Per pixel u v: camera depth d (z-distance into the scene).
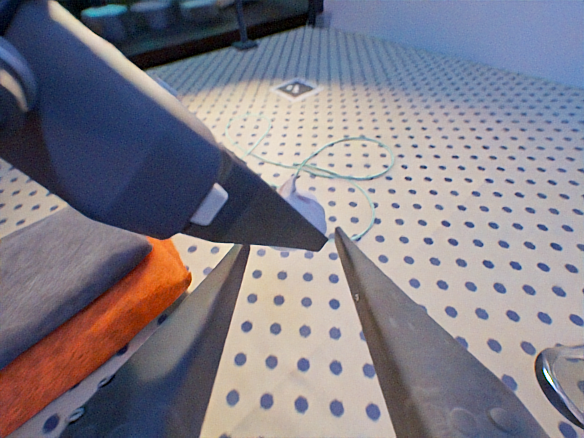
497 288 0.240
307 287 0.248
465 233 0.283
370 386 0.193
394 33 0.712
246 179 0.067
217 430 0.180
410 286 0.245
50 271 0.212
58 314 0.193
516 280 0.245
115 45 0.847
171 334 0.071
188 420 0.059
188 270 0.265
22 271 0.213
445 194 0.324
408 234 0.285
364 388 0.193
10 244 0.233
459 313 0.226
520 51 0.539
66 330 0.198
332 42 0.751
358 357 0.207
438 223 0.294
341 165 0.370
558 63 0.507
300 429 0.178
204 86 0.575
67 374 0.188
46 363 0.186
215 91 0.555
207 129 0.055
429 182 0.340
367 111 0.472
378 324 0.072
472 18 0.570
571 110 0.448
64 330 0.198
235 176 0.064
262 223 0.087
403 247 0.274
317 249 0.160
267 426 0.180
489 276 0.248
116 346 0.205
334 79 0.574
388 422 0.179
